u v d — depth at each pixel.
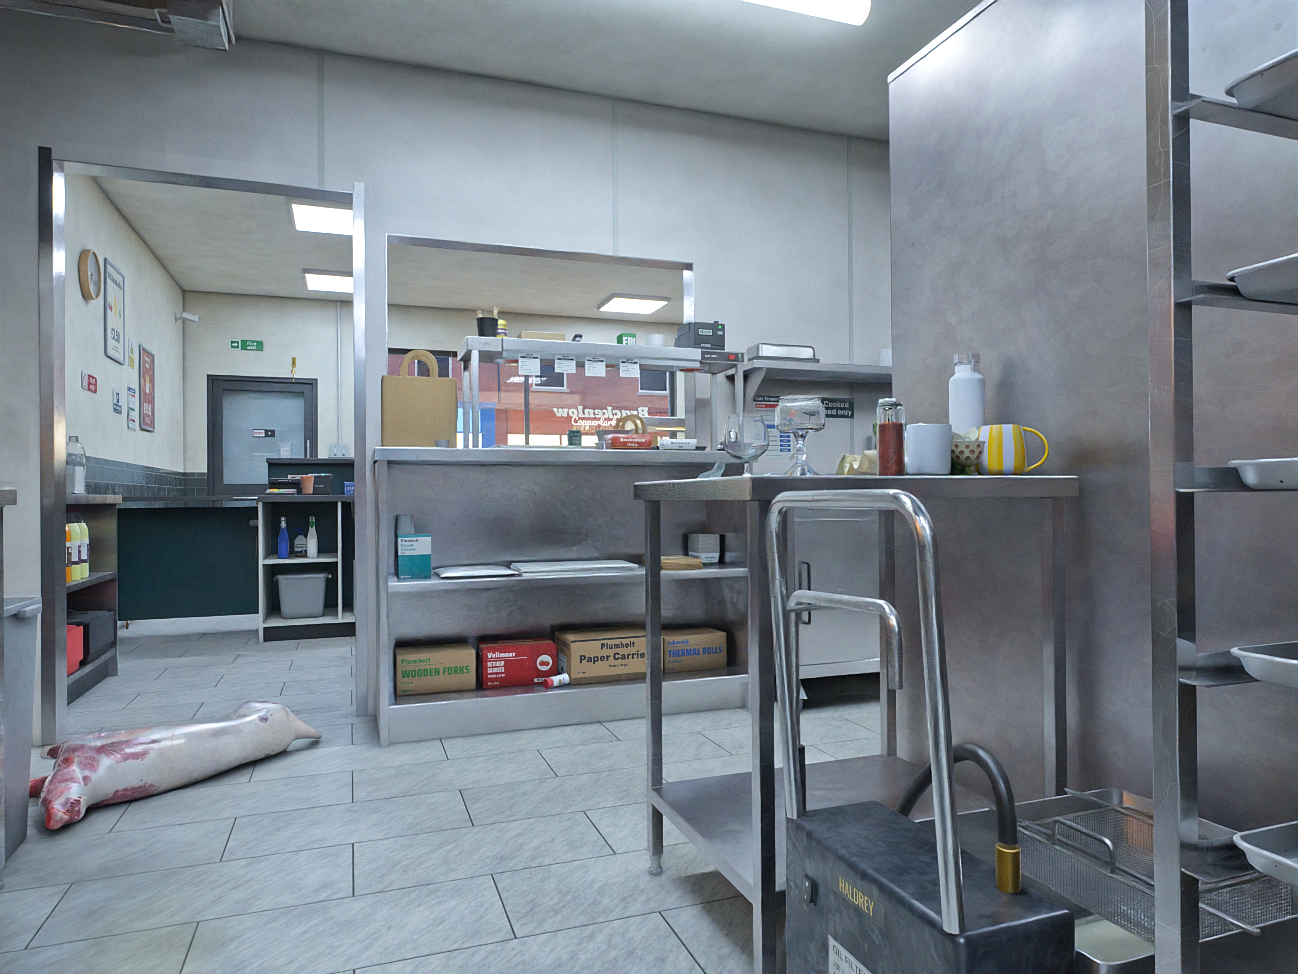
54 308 2.993
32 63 2.972
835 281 4.099
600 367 3.247
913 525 0.883
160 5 2.095
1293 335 1.257
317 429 8.413
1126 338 1.527
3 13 2.943
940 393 2.009
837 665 3.318
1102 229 1.575
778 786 1.908
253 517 5.632
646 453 3.224
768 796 1.399
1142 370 1.497
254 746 2.671
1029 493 1.575
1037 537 1.728
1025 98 1.751
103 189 5.410
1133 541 1.517
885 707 2.125
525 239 3.574
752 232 3.945
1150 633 1.485
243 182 3.214
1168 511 0.732
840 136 4.115
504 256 6.979
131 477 6.076
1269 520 1.292
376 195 3.367
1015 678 1.788
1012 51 1.785
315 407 8.408
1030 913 0.922
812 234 4.056
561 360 3.194
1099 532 1.585
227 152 3.183
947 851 0.880
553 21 3.114
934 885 0.990
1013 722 1.794
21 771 2.076
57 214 3.031
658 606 1.910
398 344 8.667
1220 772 1.367
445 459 2.965
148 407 6.558
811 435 4.046
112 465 5.591
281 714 2.803
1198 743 1.403
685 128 3.832
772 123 3.980
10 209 2.946
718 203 3.886
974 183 1.895
